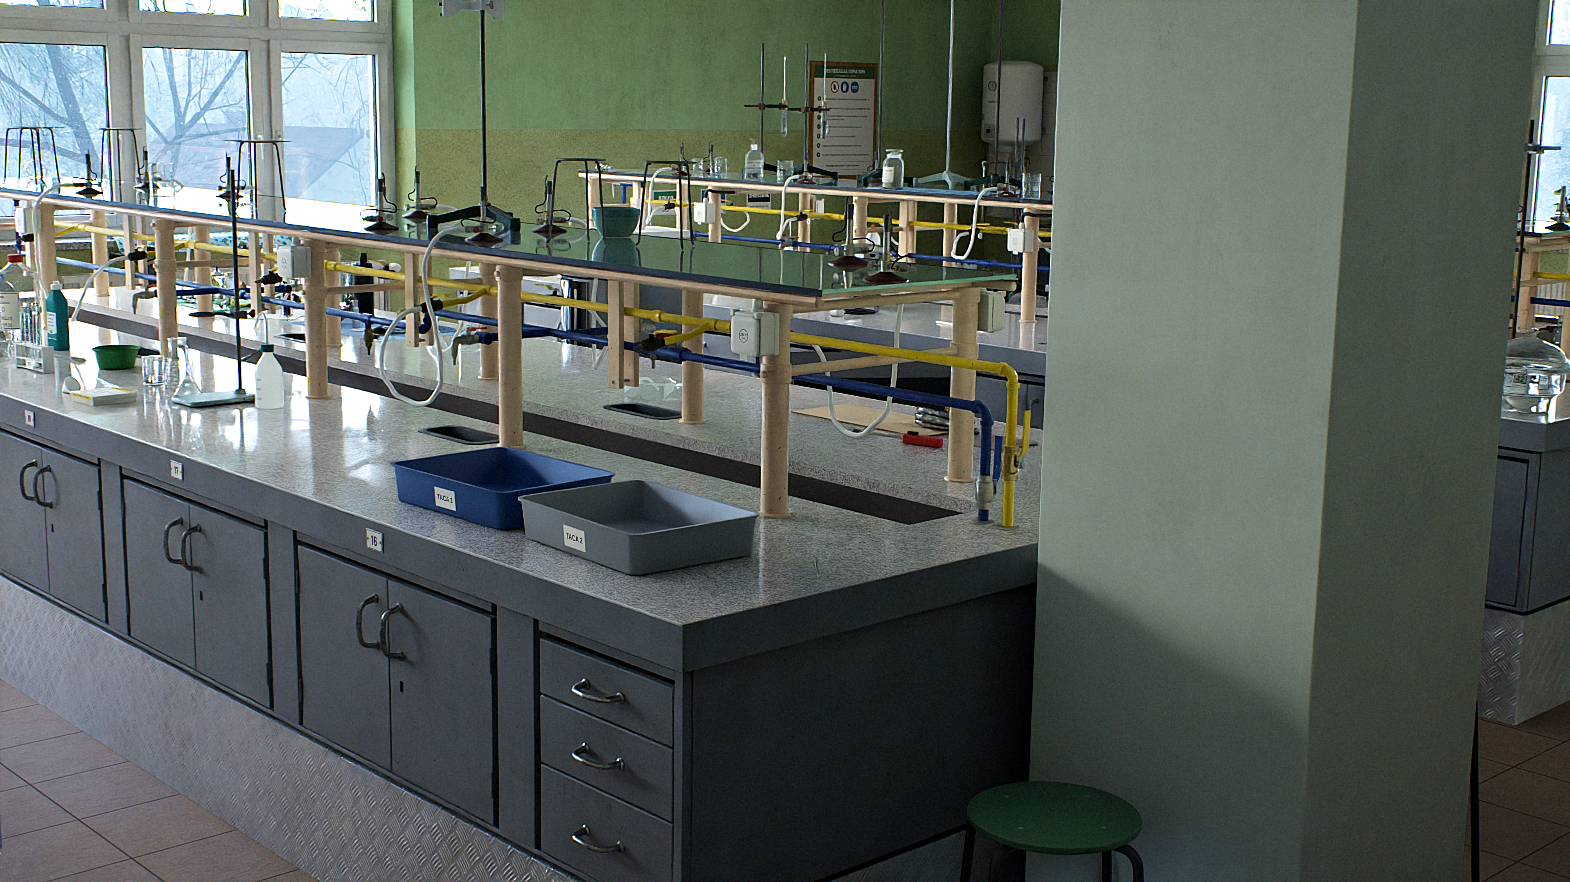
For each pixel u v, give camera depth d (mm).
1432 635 3345
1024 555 3558
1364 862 3289
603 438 4879
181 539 4296
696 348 4778
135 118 9519
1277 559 3099
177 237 9506
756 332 3621
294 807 4115
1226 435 3146
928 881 3536
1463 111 3151
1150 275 3226
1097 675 3411
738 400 5196
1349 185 2933
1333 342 2978
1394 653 3256
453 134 10600
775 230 12421
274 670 4114
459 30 10531
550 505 3576
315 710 3992
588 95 11211
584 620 3175
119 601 4711
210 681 4365
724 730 3109
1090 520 3383
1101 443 3345
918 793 3481
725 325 4239
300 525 3897
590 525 3343
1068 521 3421
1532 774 4855
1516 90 3271
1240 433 3125
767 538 3571
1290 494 3067
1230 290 3109
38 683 5195
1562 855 4330
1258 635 3143
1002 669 3602
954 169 13556
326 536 3819
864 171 12898
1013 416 3642
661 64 11560
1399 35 2973
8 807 4454
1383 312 3063
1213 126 3099
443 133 10554
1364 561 3137
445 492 3701
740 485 4055
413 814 3730
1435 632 3351
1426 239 3126
